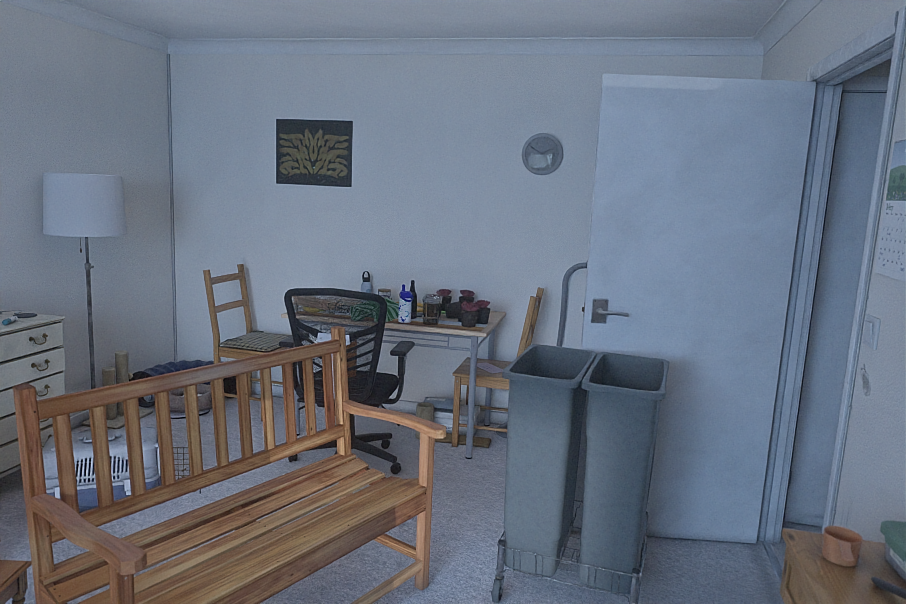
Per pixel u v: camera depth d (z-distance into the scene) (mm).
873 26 2047
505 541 2506
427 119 4212
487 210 4214
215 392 2226
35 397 1785
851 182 2929
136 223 4380
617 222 2793
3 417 2997
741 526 2983
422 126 4226
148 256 4521
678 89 2694
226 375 2253
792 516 3203
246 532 2151
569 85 3989
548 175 4097
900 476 1653
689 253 2799
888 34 1938
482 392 4406
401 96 4227
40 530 1808
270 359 2396
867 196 2923
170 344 4829
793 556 1296
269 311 4668
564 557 2822
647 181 2760
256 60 4408
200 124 4569
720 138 2716
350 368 3343
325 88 4331
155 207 4549
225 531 2143
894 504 1673
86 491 2951
